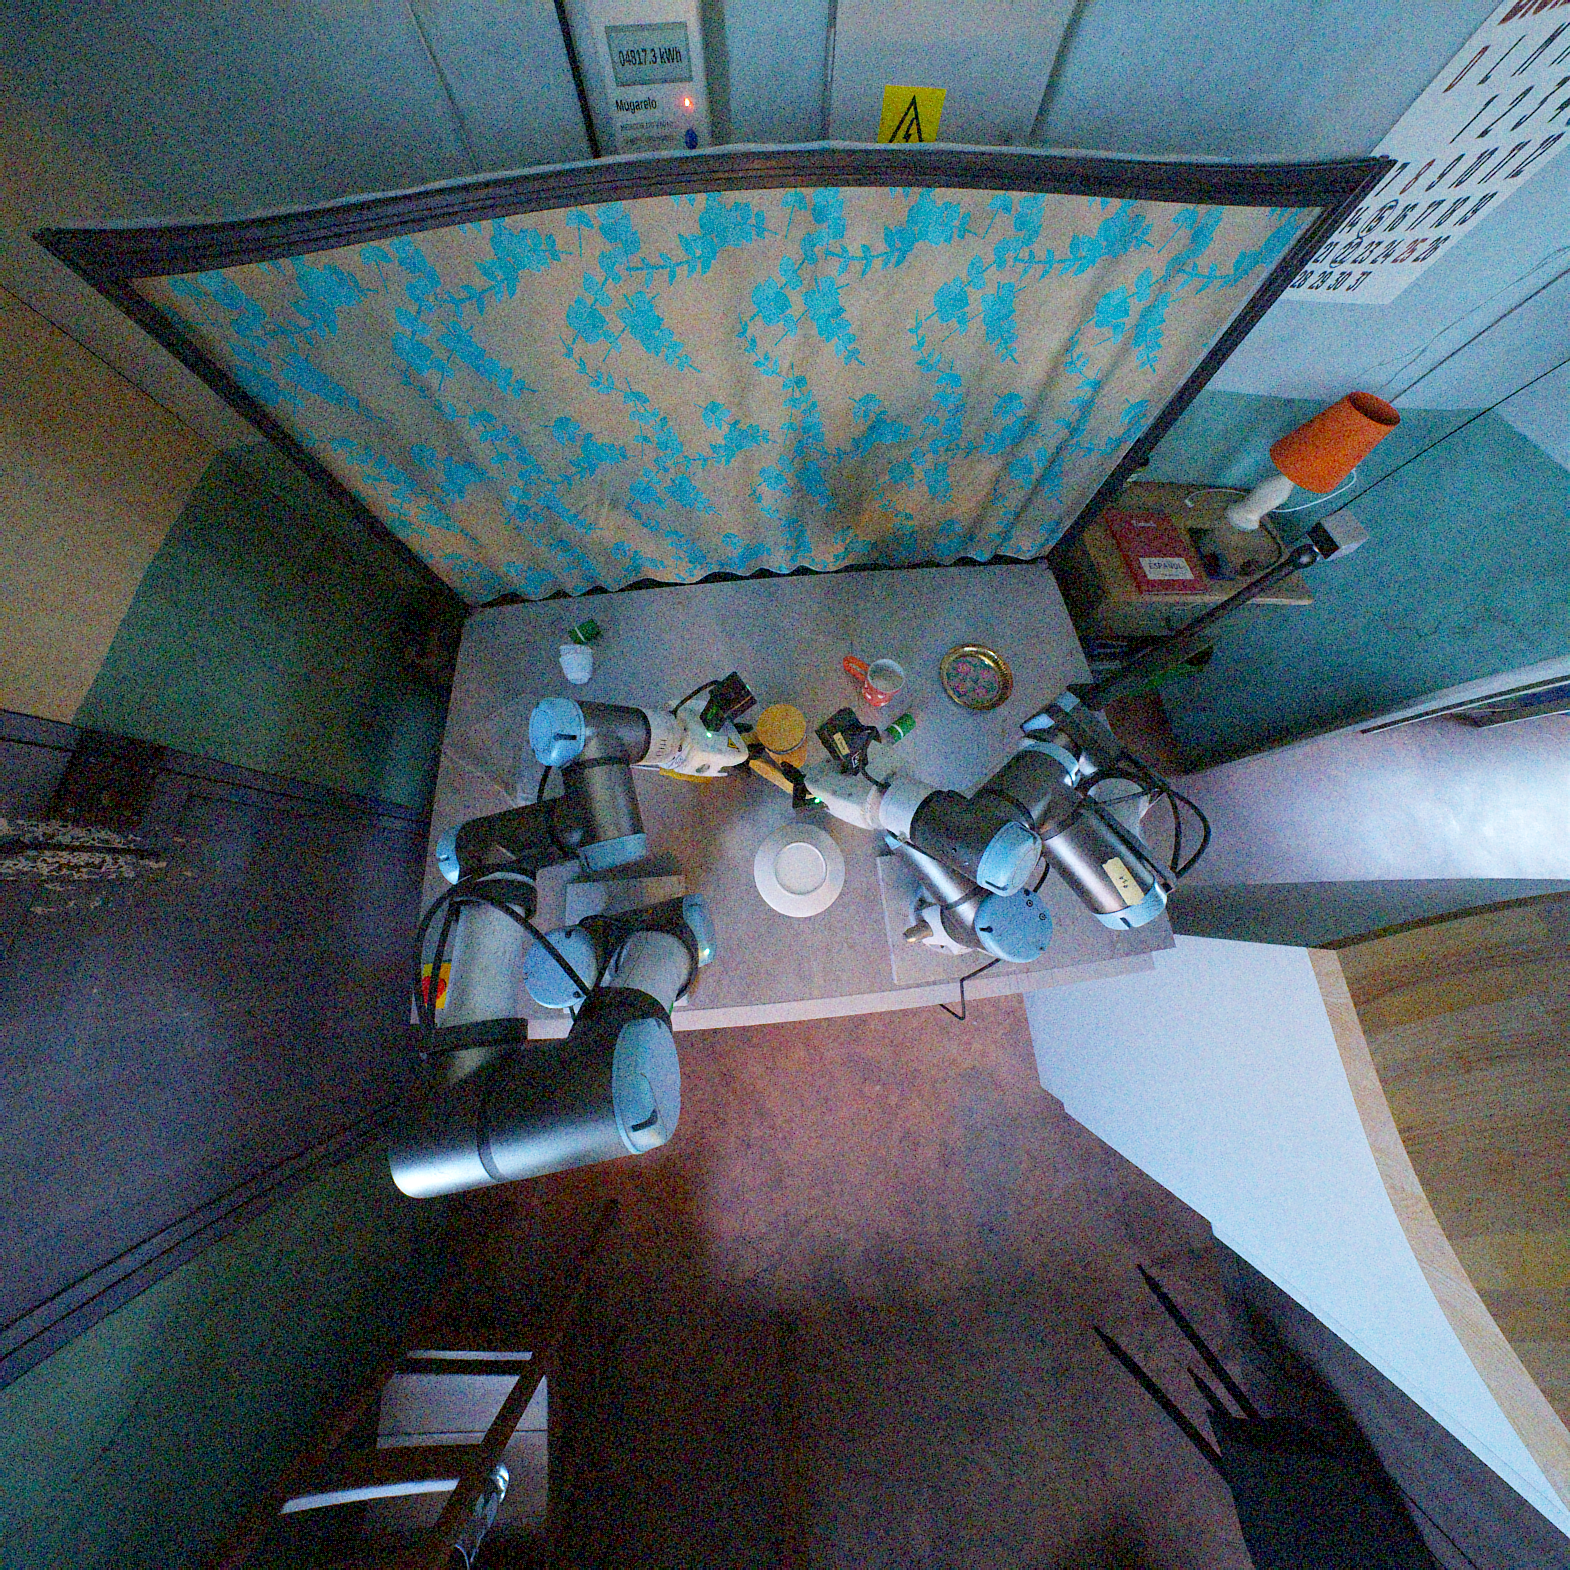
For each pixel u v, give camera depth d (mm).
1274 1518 662
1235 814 1468
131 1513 526
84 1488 495
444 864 321
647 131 385
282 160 399
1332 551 354
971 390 521
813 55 366
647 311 417
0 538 460
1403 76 393
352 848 992
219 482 693
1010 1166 1160
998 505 725
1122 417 556
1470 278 537
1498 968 471
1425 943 484
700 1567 876
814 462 627
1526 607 686
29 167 403
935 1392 984
